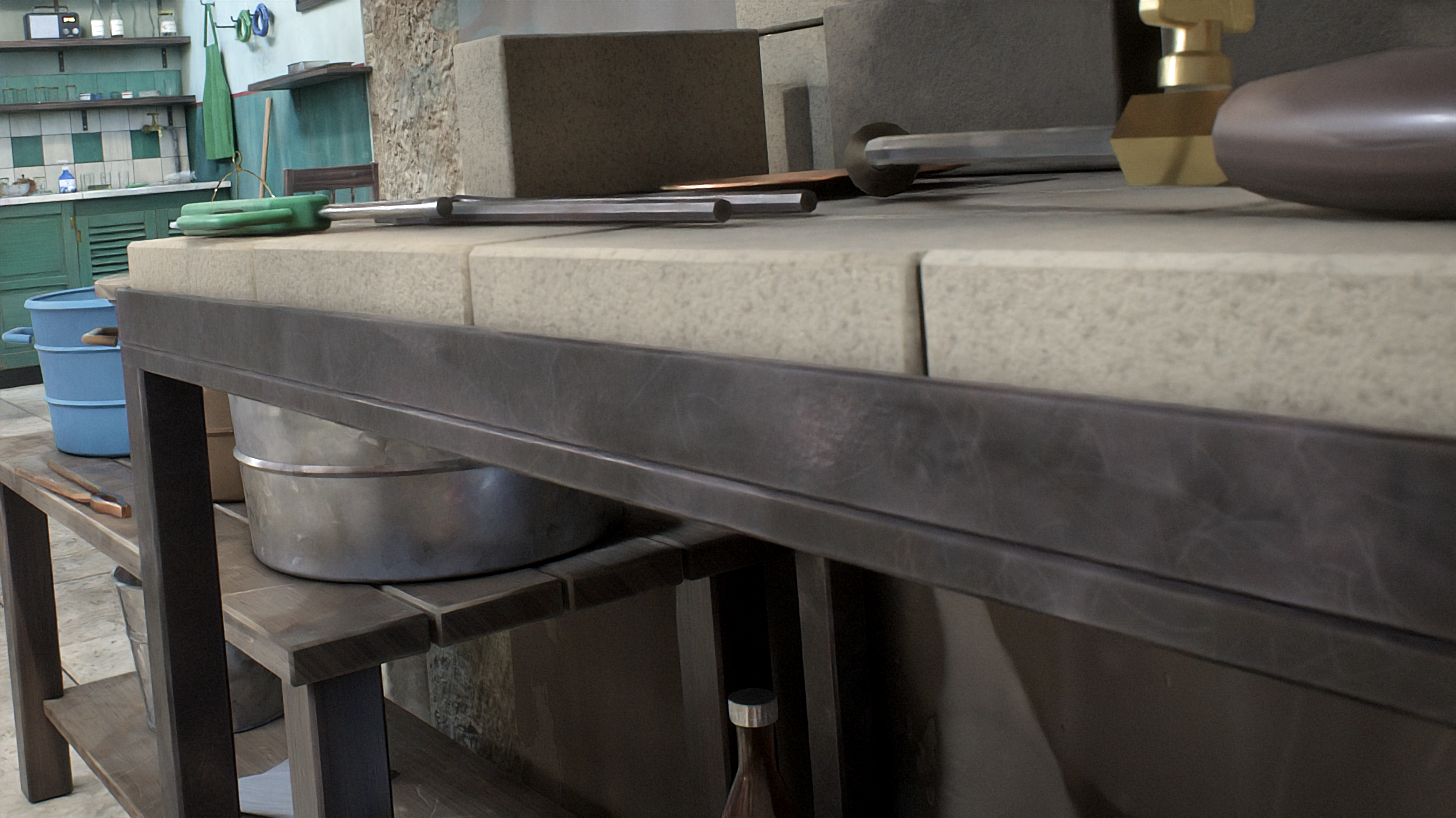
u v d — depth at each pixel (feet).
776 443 1.285
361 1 18.821
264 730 6.110
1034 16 2.658
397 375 1.935
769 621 4.448
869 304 1.209
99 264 22.549
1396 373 0.846
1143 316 0.987
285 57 21.127
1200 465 0.931
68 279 22.252
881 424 1.172
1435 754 2.775
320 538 3.912
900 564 1.167
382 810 3.606
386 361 1.961
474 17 5.667
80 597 10.090
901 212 1.746
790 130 3.743
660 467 1.445
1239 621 0.917
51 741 6.720
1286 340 0.902
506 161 3.190
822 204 2.167
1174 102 1.253
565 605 3.842
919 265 1.177
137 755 5.950
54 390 6.206
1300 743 3.007
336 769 3.545
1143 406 0.966
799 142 3.718
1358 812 2.915
